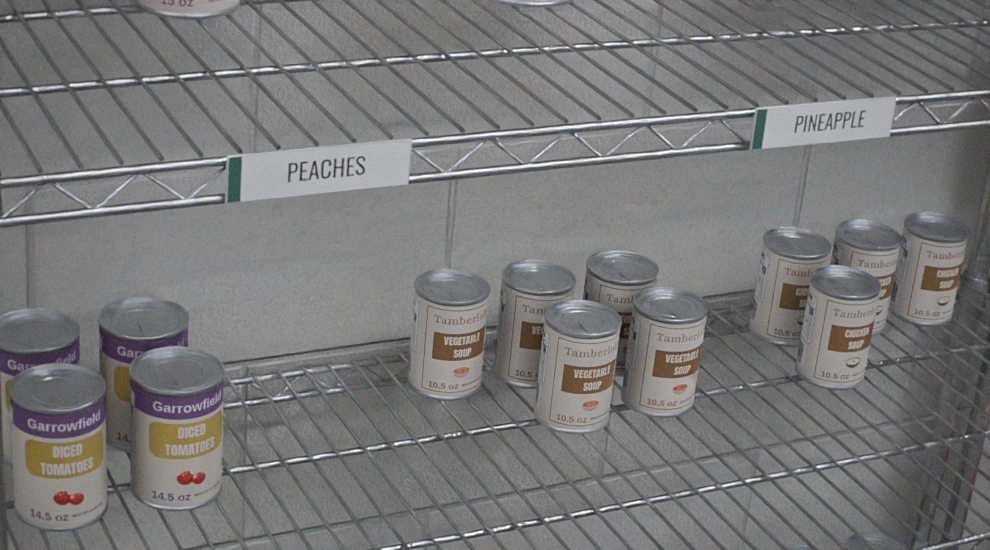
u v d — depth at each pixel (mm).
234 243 1736
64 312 1689
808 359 1848
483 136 1231
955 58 1462
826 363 1836
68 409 1461
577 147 1856
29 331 1577
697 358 1759
